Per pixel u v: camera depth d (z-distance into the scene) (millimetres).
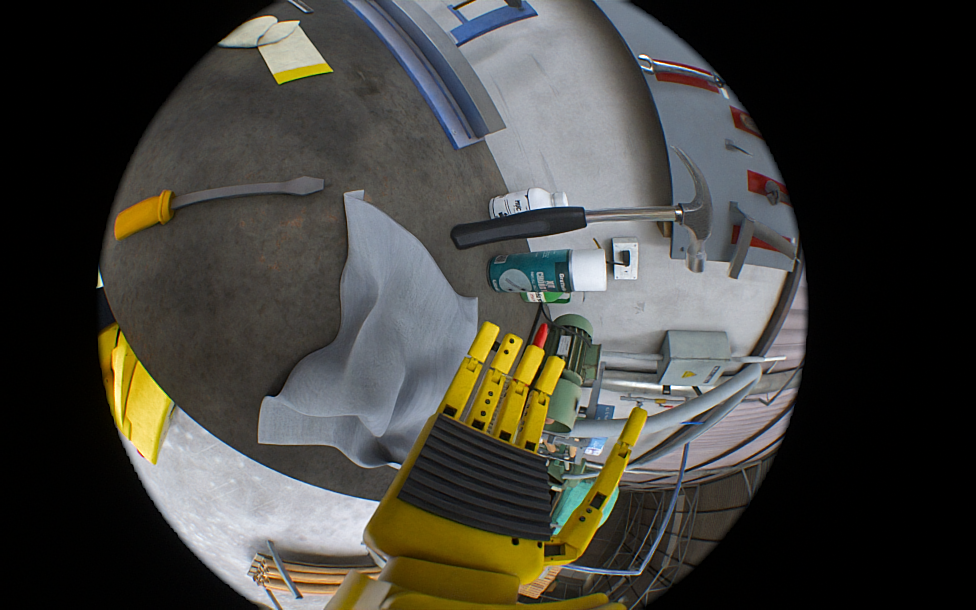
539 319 553
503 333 418
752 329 225
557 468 2011
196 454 306
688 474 1279
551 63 218
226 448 458
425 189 252
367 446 186
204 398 80
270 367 131
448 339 272
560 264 281
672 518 2041
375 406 161
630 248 434
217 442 429
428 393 215
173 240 57
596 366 453
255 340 123
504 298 417
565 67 211
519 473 89
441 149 270
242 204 103
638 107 193
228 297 104
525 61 238
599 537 6273
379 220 180
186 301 74
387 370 186
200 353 83
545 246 619
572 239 552
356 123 167
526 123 372
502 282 349
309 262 157
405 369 227
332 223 169
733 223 149
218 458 404
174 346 63
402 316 235
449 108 263
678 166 191
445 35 166
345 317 180
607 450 1861
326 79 120
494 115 283
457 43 186
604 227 469
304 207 147
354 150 173
